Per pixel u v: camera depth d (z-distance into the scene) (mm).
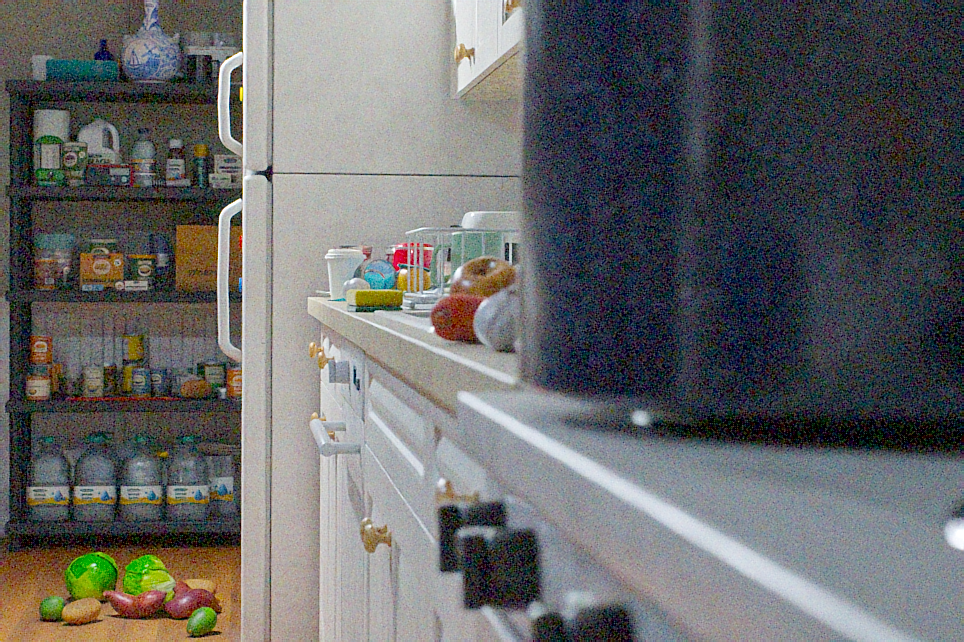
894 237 654
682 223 690
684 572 473
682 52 689
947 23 649
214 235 6429
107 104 6703
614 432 741
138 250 6731
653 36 699
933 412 653
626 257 710
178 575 5856
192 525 6375
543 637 610
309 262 4244
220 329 4256
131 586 5167
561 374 748
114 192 6311
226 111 4244
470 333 1484
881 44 653
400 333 1745
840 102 658
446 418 1595
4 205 6665
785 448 678
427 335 1695
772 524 471
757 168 672
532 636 612
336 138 4244
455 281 1690
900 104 652
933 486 559
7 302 6658
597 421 796
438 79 4271
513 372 1073
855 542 440
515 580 797
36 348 6454
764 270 671
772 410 671
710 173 682
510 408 868
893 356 655
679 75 690
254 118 4219
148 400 6372
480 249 2737
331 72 4239
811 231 663
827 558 415
